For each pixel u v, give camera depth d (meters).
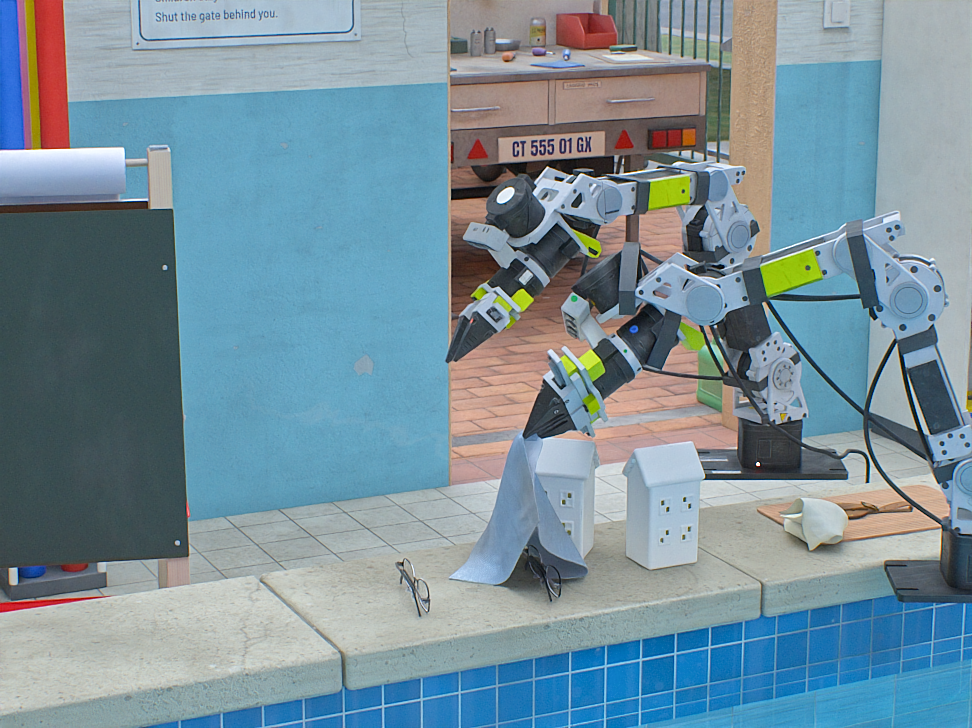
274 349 5.635
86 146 5.305
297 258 5.607
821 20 6.136
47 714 2.283
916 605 2.785
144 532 3.661
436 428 5.890
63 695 2.298
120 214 3.658
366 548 5.427
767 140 6.167
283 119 5.509
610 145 8.045
